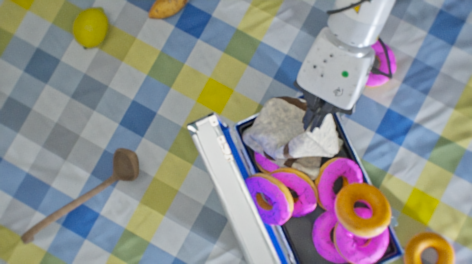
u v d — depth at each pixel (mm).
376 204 1217
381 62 1455
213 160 1088
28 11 1535
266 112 1255
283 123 1259
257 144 1256
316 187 1228
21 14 1535
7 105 1507
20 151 1491
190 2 1520
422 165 1447
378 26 967
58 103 1502
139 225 1456
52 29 1526
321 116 1093
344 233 1221
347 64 1009
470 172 1440
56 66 1514
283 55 1494
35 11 1534
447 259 1383
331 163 1228
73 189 1474
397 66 1479
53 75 1511
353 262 1227
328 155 1207
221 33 1507
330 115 1165
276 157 1189
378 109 1468
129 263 1446
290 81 1485
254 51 1498
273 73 1489
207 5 1518
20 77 1514
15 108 1505
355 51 995
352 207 1204
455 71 1472
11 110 1505
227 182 1082
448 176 1441
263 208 1231
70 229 1462
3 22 1534
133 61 1508
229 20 1511
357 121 1466
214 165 1087
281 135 1207
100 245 1454
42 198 1474
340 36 977
